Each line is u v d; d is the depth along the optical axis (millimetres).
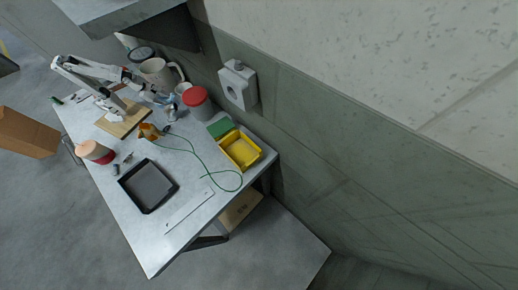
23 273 1203
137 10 277
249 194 1123
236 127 670
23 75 2336
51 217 1382
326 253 1165
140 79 607
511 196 190
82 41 821
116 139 674
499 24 122
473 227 252
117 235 1290
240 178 568
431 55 158
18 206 1442
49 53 771
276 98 386
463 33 137
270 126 509
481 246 265
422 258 410
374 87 215
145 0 276
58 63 477
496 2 117
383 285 576
